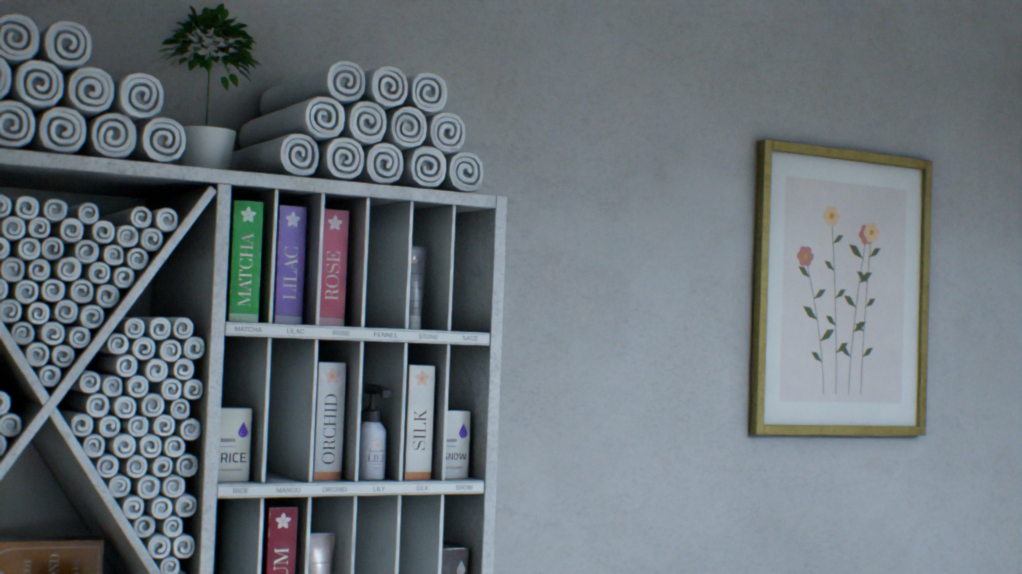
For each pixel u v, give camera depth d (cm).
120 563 195.4
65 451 179.0
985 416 292.0
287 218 191.5
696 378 257.2
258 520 186.2
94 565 189.0
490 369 201.9
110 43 208.1
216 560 200.3
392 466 197.5
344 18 225.9
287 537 188.8
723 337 260.4
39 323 174.1
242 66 197.8
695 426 256.9
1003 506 293.9
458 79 235.4
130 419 179.5
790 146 266.1
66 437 174.1
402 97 197.3
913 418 280.7
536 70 242.6
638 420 251.0
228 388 200.0
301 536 190.3
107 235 178.1
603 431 247.4
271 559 187.6
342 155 193.3
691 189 257.7
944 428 286.4
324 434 193.5
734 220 262.2
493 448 201.9
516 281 239.8
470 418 204.2
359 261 195.0
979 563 290.2
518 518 239.0
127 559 187.7
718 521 258.9
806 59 271.3
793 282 266.9
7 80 172.0
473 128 236.6
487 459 201.4
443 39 234.3
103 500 176.2
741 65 263.8
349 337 191.9
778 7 268.3
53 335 174.6
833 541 271.8
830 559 271.3
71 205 204.0
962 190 290.3
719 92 261.2
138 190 197.0
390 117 197.0
